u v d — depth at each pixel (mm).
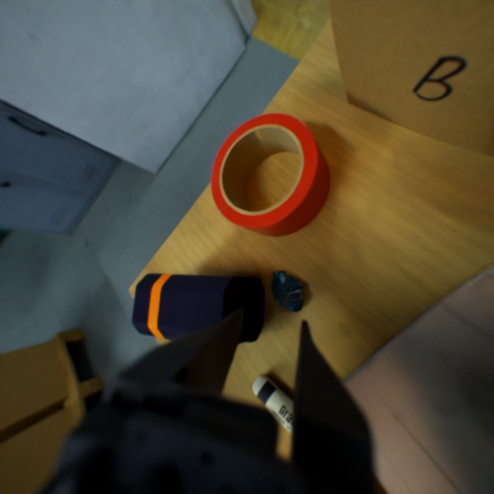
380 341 210
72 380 1541
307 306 240
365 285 221
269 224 220
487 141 188
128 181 1826
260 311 255
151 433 78
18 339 2068
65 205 1851
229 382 265
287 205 214
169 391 90
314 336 233
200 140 1569
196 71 1418
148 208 1687
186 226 326
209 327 138
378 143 235
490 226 193
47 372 1551
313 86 275
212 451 74
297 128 221
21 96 1133
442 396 178
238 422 82
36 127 1509
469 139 194
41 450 1367
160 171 1690
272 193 277
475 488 173
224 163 252
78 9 1080
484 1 133
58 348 1654
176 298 217
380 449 188
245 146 258
